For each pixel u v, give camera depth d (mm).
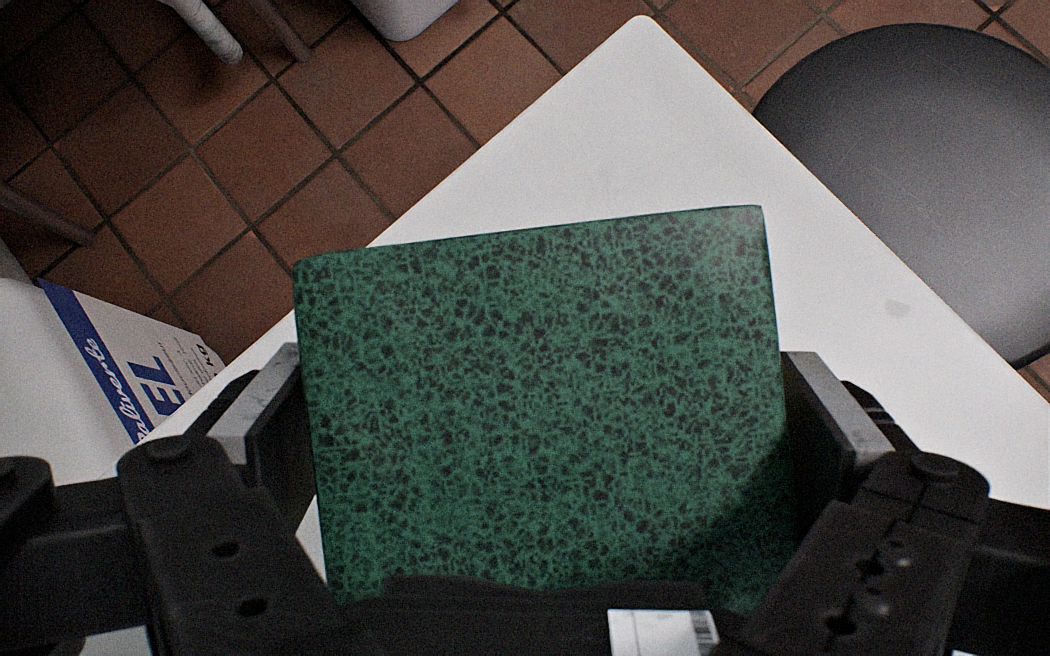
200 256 1181
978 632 93
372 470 117
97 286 1190
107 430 715
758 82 1133
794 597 67
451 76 1189
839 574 70
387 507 117
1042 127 628
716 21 1158
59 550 93
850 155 643
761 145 350
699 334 117
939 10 1122
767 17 1150
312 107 1206
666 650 69
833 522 77
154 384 861
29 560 92
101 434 707
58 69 1270
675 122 356
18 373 701
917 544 74
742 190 347
